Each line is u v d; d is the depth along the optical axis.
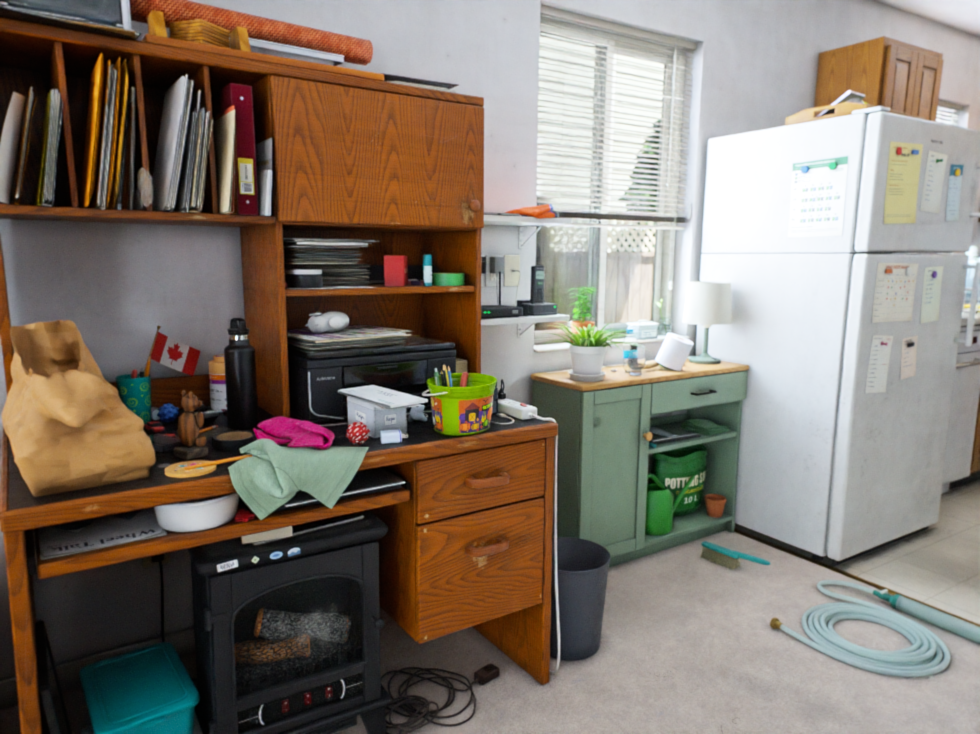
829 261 2.624
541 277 2.448
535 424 1.836
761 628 2.288
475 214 2.039
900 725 1.837
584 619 2.063
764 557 2.821
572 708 1.875
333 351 1.815
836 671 2.063
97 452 1.322
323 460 1.486
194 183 1.597
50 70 1.643
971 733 1.816
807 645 2.195
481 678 1.964
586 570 2.244
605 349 2.528
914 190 2.613
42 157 1.483
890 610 2.421
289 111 1.710
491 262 2.512
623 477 2.626
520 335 2.650
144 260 1.916
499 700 1.905
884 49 3.165
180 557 2.079
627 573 2.662
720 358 3.066
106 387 1.318
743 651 2.154
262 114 1.750
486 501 1.770
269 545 1.529
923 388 2.870
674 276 3.199
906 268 2.664
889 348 2.679
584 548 2.243
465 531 1.747
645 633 2.246
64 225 1.806
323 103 1.752
